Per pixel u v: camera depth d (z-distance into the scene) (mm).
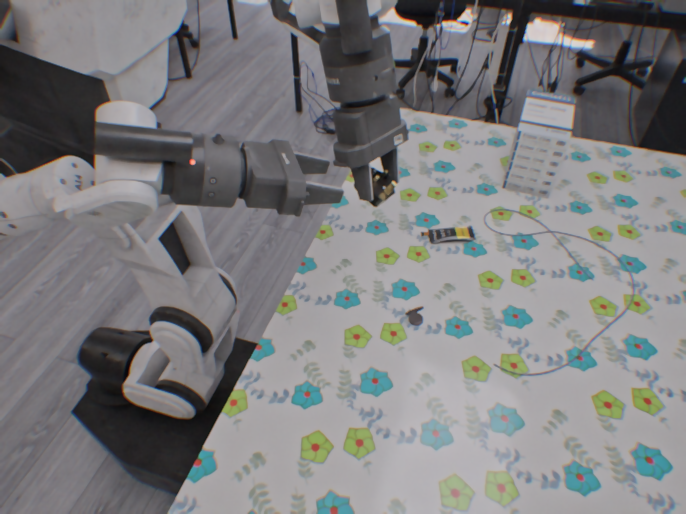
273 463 677
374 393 751
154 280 965
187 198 577
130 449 1337
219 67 3274
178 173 557
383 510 637
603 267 934
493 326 838
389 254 954
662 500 647
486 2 2182
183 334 1004
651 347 811
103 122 507
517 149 1021
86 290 1943
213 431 708
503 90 2377
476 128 1268
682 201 1071
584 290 895
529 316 853
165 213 937
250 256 2076
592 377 772
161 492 1423
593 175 1133
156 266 882
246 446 693
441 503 643
